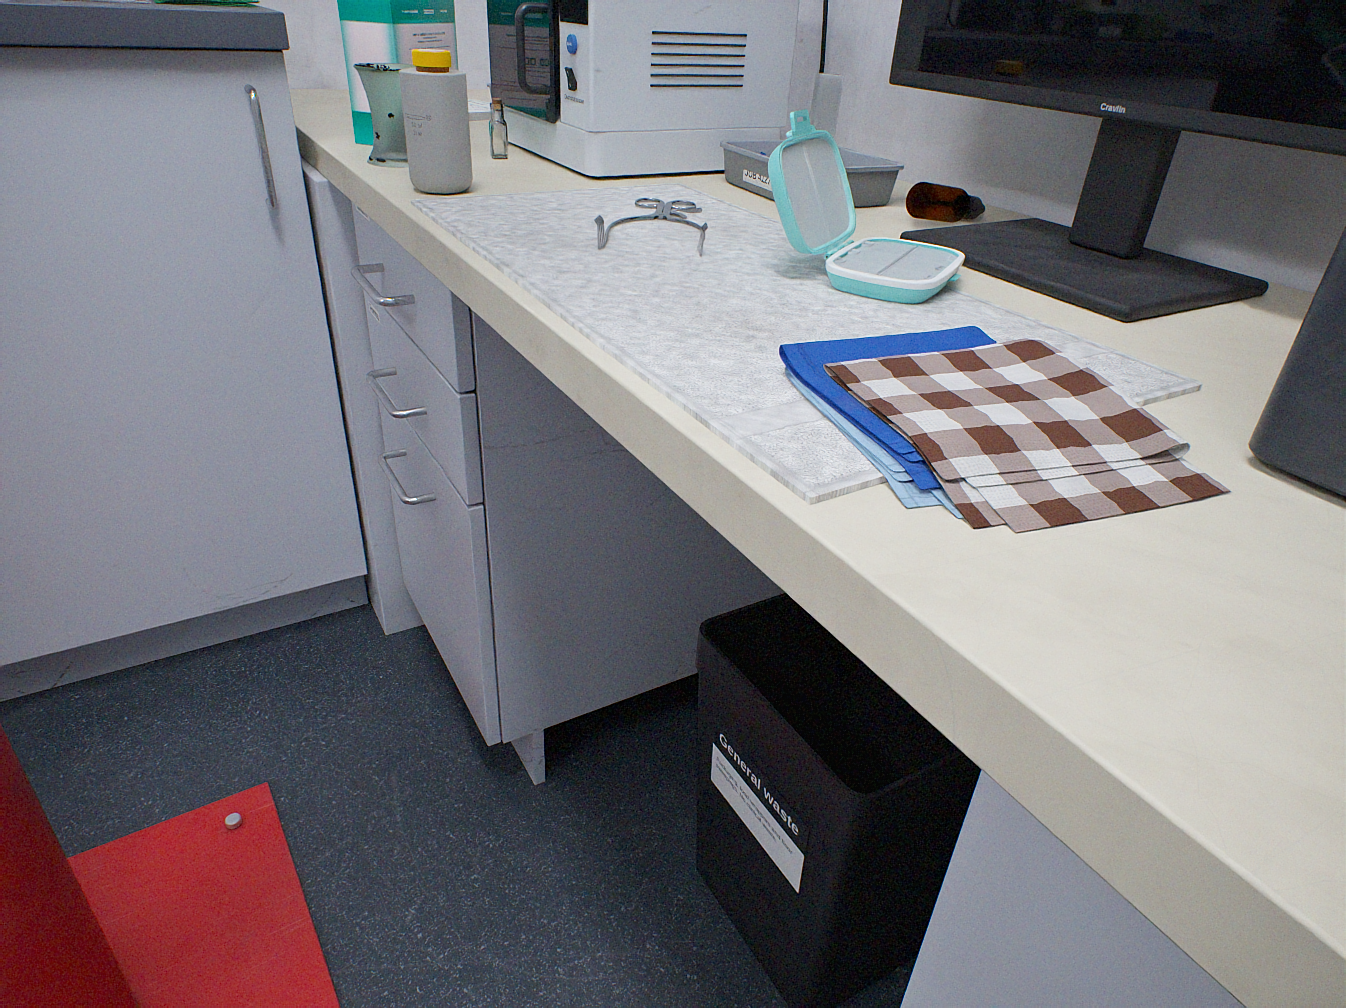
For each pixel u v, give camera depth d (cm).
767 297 59.4
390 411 96.5
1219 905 22.3
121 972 85.6
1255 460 42.0
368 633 142.7
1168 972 27.0
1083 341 54.8
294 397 120.3
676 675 121.6
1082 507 36.6
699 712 93.4
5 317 99.3
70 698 126.8
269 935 96.0
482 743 123.4
